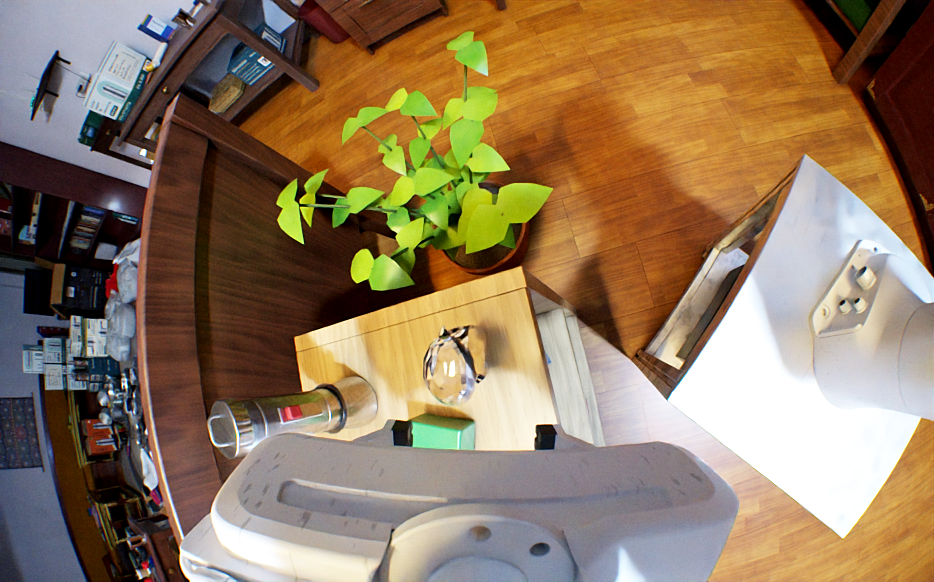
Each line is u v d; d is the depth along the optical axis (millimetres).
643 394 875
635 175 942
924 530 393
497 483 118
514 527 82
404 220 595
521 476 123
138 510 1904
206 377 346
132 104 1042
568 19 1064
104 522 1446
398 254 498
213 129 394
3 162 684
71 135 1151
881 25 379
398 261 529
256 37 1040
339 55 1457
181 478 254
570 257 982
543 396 319
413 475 120
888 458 234
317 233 671
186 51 902
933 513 391
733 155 845
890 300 202
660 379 454
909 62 359
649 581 78
